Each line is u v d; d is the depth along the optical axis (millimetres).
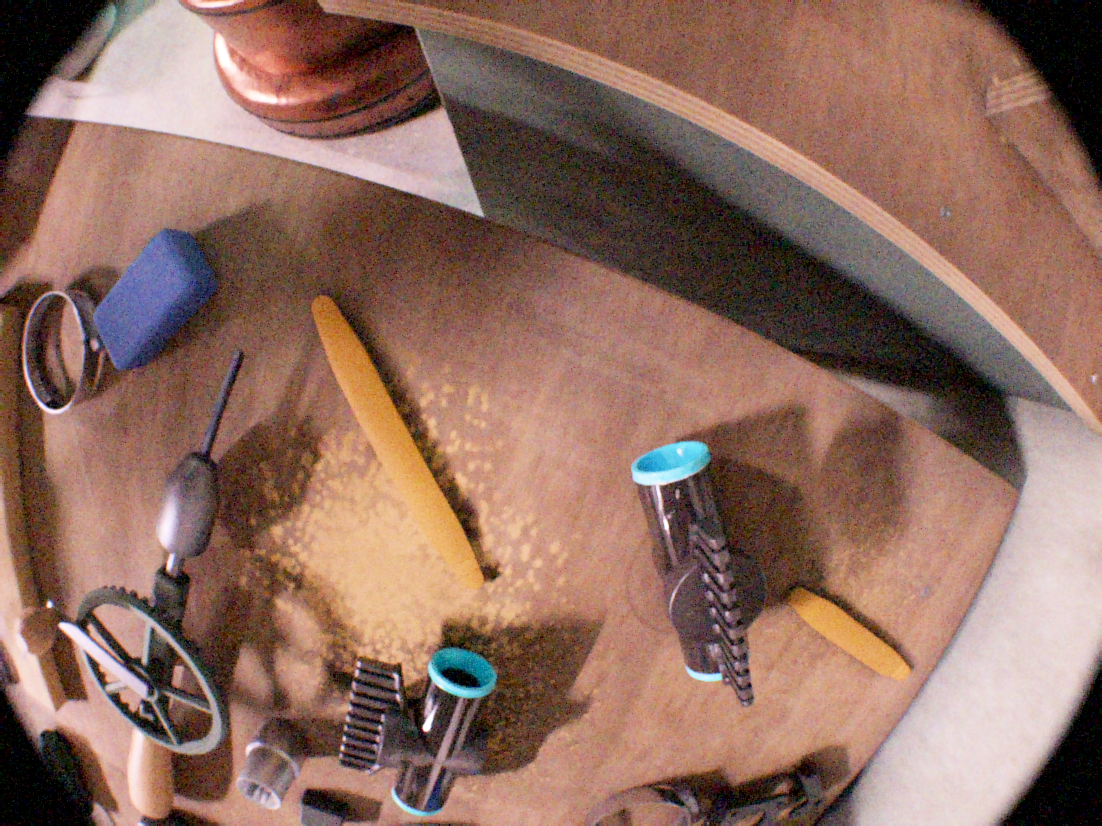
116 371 190
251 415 198
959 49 132
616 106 182
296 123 755
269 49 576
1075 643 159
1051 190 144
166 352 190
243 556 209
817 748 250
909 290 221
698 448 191
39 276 176
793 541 220
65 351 185
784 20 131
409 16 135
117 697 189
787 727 244
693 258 395
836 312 342
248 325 191
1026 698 177
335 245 188
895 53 133
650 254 451
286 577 212
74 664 220
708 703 235
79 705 227
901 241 159
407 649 221
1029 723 165
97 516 202
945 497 222
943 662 258
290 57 615
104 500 201
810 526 219
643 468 195
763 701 238
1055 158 123
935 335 261
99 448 196
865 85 136
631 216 348
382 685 201
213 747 189
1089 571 167
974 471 221
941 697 245
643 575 219
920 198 145
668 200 278
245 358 193
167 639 177
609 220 386
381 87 726
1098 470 180
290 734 222
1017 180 143
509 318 196
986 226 147
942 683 250
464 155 340
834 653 235
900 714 252
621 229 400
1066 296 154
